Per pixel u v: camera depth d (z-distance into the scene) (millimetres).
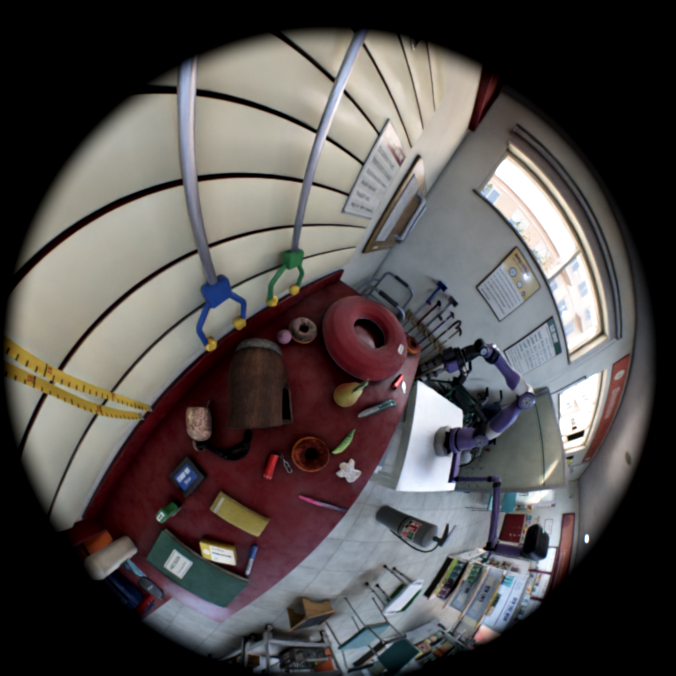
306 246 311
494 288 674
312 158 84
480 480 207
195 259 123
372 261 968
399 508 886
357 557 502
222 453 229
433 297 1155
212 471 207
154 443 157
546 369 453
